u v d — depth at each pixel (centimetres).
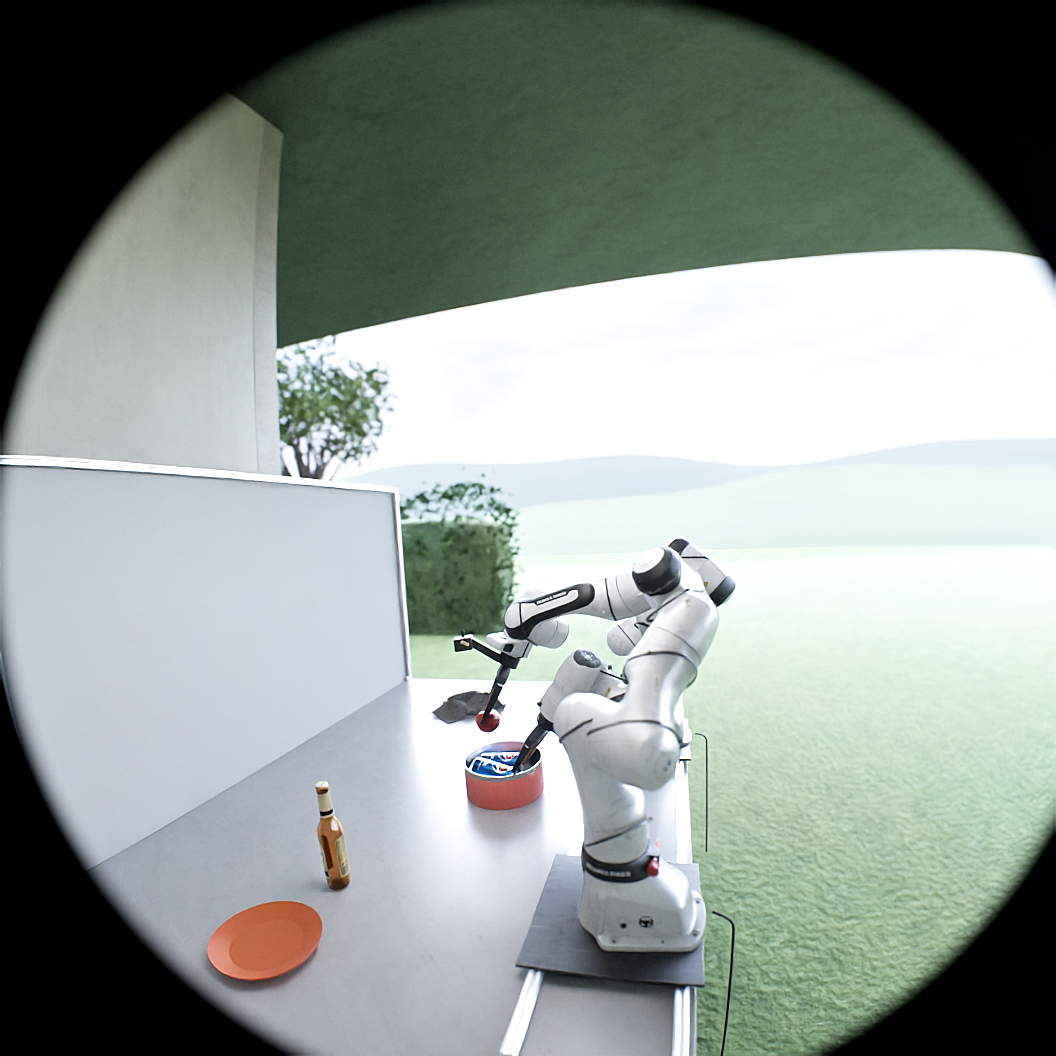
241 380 172.0
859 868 194.5
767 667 490.2
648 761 69.1
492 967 74.0
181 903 84.1
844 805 243.6
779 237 294.1
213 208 154.2
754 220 275.7
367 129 189.3
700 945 73.1
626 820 76.5
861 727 334.1
